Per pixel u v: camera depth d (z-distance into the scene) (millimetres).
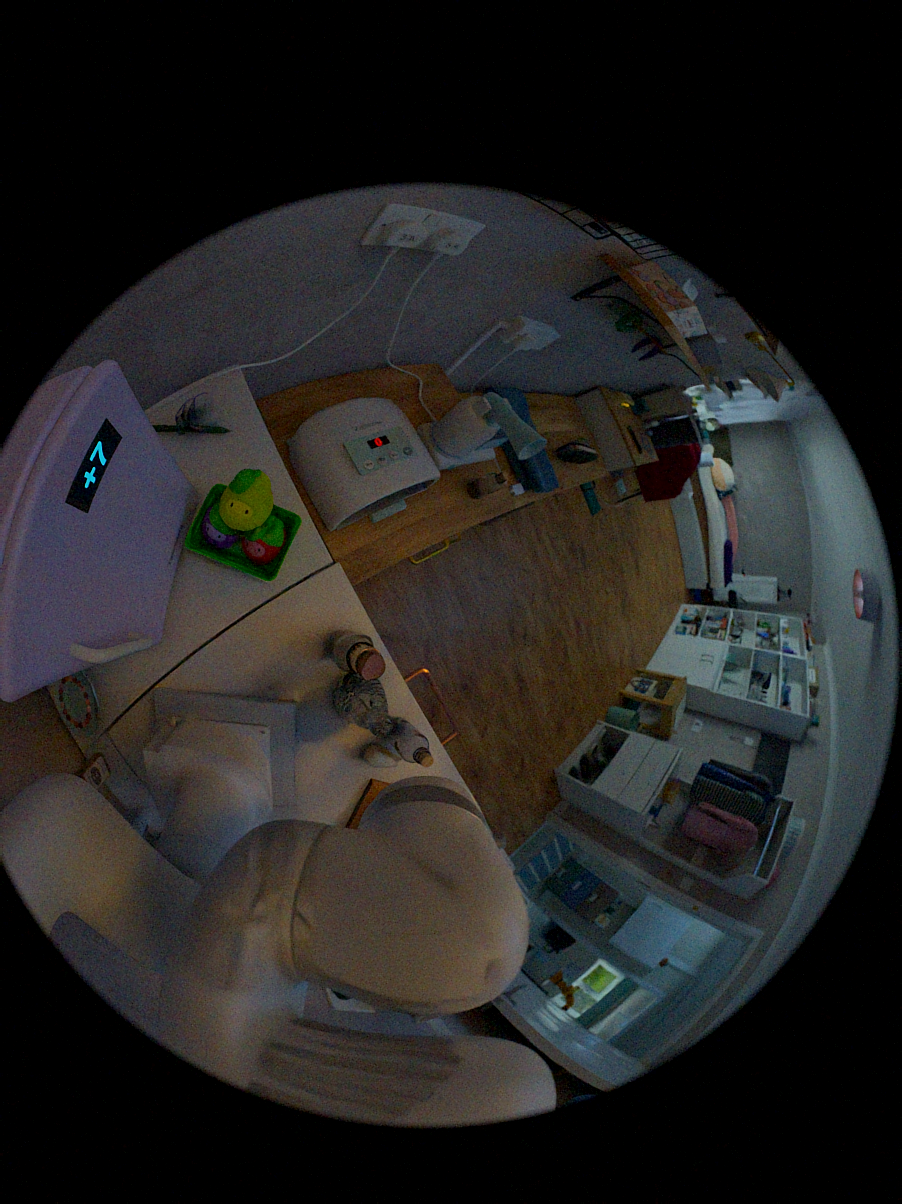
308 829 92
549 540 1505
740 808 808
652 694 2033
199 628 273
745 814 773
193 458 225
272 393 345
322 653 343
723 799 936
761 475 1403
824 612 966
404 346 362
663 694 2148
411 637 1224
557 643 1645
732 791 865
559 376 661
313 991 252
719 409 800
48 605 55
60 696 157
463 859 84
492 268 143
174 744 205
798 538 1269
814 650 1053
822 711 706
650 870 1122
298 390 347
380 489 370
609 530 1790
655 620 2361
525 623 1500
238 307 105
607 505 1757
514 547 1397
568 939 2795
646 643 2301
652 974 849
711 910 590
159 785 194
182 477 173
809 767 612
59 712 157
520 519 1391
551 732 1758
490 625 1397
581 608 1714
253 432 253
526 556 1441
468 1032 333
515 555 1407
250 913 52
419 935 54
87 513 69
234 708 291
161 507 159
